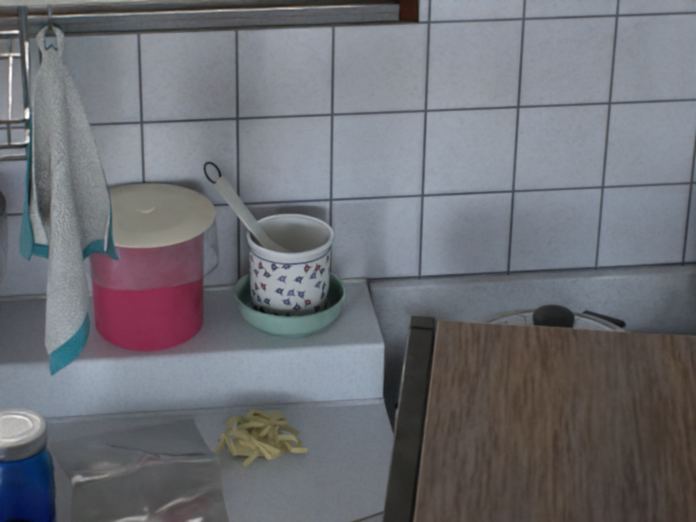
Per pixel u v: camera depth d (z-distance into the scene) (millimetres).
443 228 2427
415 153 2375
